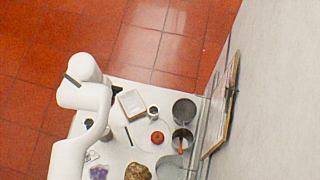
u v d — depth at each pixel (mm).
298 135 347
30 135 2290
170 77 2547
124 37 2708
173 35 2725
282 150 385
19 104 2404
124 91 1589
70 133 1480
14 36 2689
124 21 2780
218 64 1327
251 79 669
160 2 2878
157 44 2682
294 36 448
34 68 2554
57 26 2745
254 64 673
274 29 569
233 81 788
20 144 2252
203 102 1465
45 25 2747
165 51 2653
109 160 1424
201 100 1562
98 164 1413
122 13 2818
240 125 666
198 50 2662
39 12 2809
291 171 335
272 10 611
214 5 2875
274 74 509
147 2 2876
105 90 866
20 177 2131
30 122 2339
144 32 2733
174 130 1367
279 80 475
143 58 2620
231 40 1098
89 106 854
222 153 782
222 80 950
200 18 2808
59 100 861
